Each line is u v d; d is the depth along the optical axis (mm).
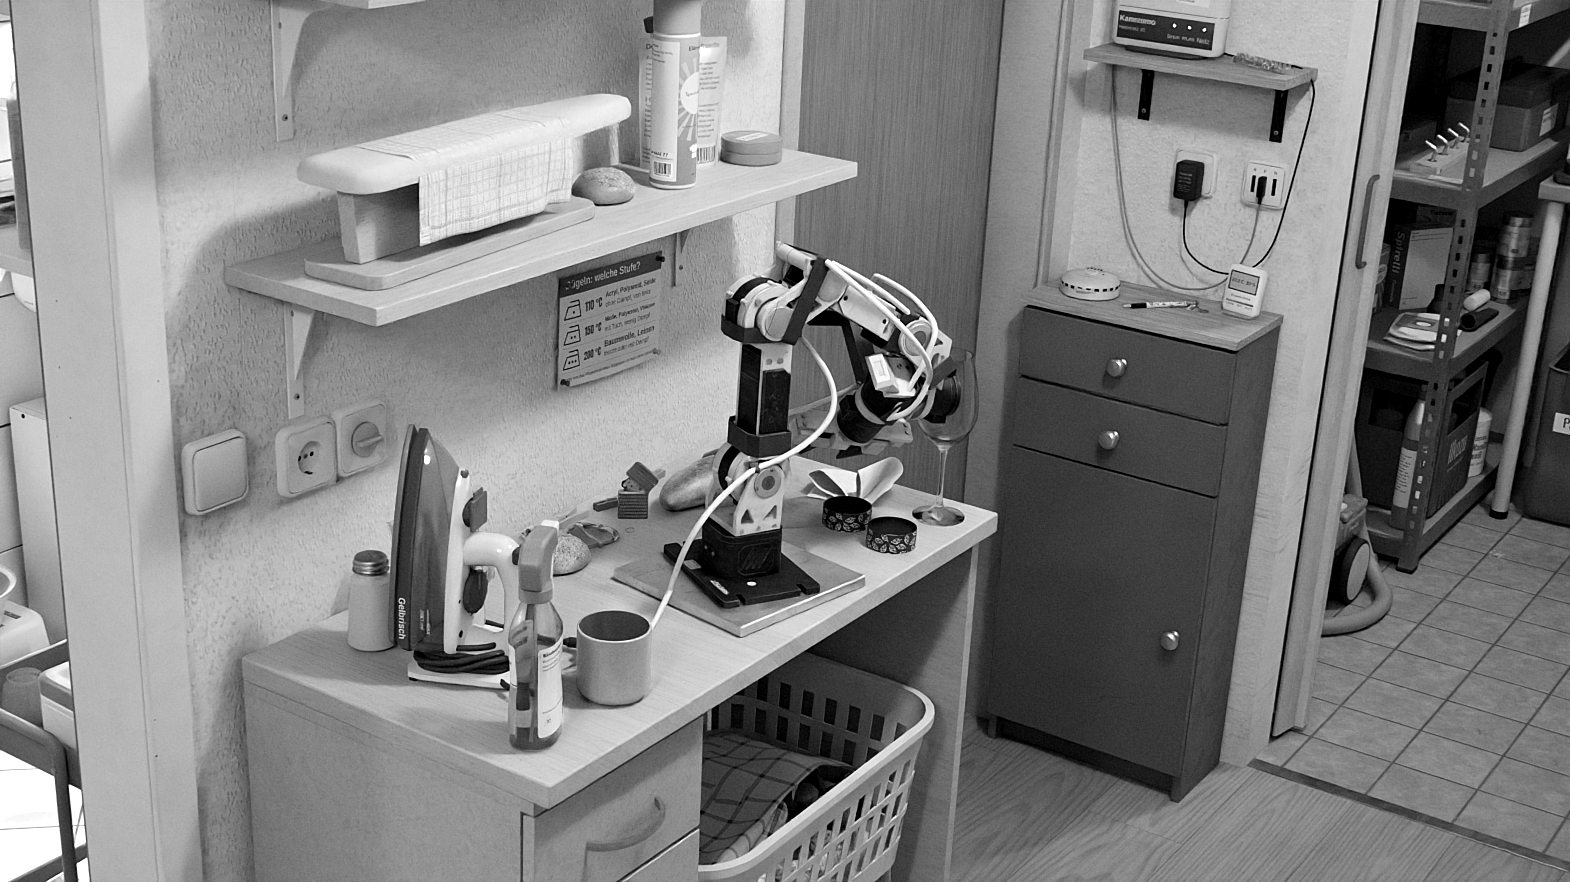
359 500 2392
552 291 2593
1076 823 3707
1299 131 3508
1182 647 3668
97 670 2222
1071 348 3628
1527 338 4988
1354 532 4644
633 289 2724
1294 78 3374
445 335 2447
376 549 2438
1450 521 5018
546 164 2265
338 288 2079
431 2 2292
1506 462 5103
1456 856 3653
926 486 3835
